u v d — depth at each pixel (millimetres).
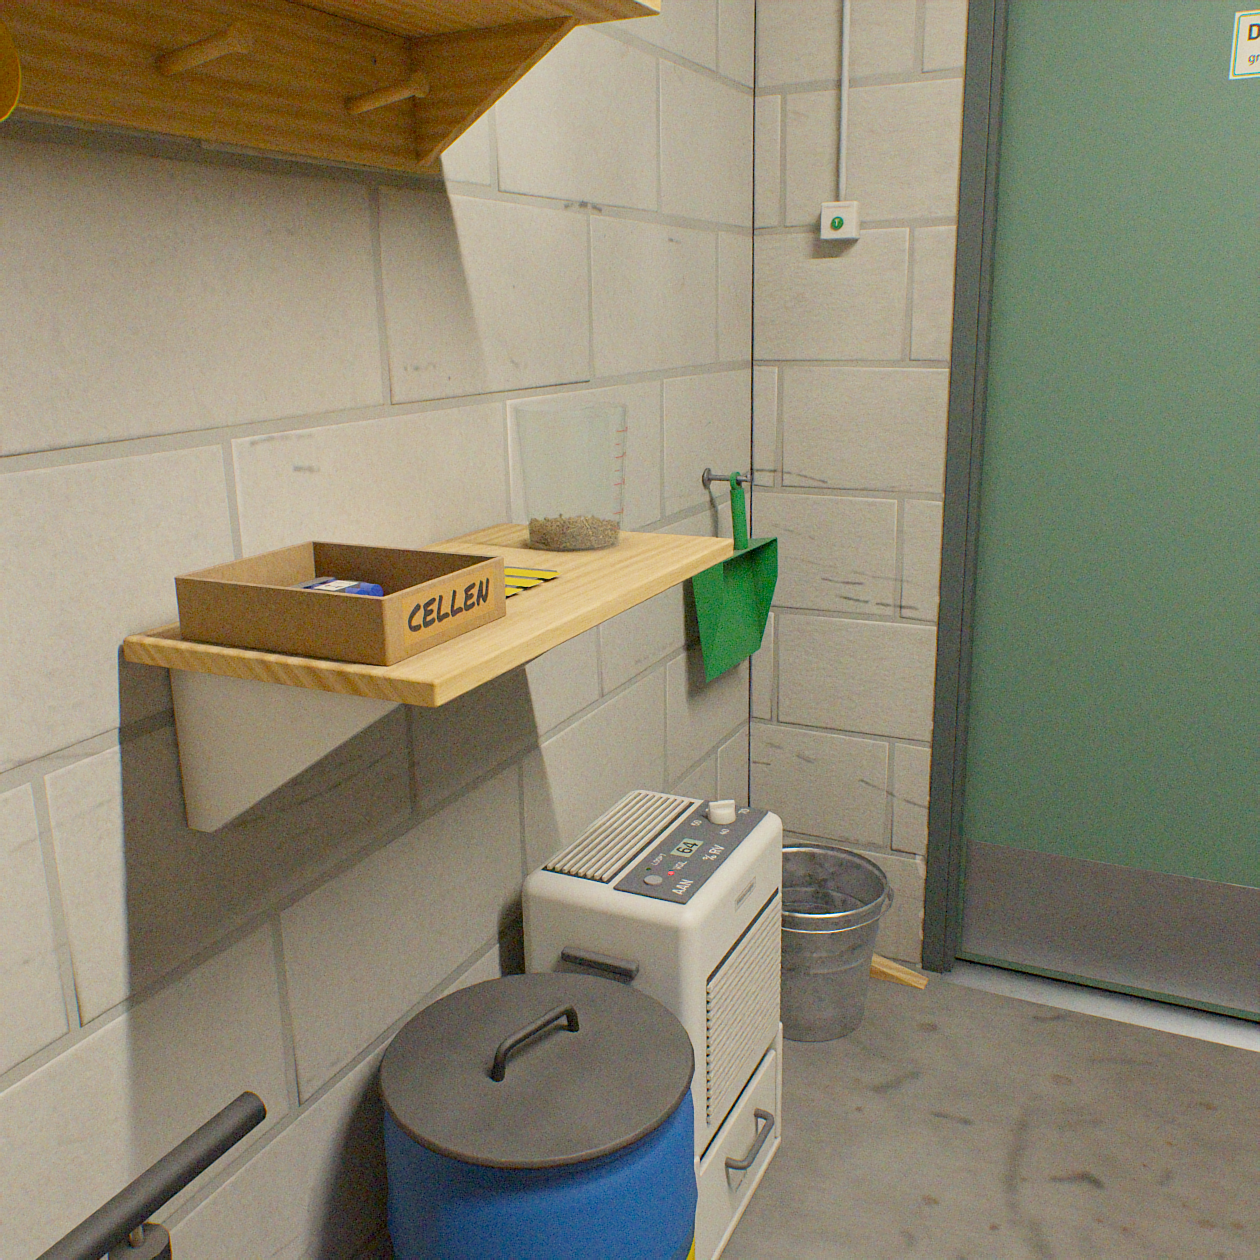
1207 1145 1781
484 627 944
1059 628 2055
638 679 1832
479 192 1328
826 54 1963
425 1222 1136
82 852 927
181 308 964
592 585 1083
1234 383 1852
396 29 1120
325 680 851
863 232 2002
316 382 1116
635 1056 1224
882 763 2211
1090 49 1833
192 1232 1075
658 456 1819
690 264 1859
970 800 2198
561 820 1642
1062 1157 1762
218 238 992
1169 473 1922
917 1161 1759
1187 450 1903
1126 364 1913
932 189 1940
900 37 1908
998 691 2128
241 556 1052
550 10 1061
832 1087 1930
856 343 2051
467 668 843
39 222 842
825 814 2286
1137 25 1798
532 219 1429
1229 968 2062
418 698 817
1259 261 1800
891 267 1996
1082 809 2111
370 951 1276
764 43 2003
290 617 872
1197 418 1886
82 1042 945
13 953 880
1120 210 1866
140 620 957
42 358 854
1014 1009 2134
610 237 1613
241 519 1046
